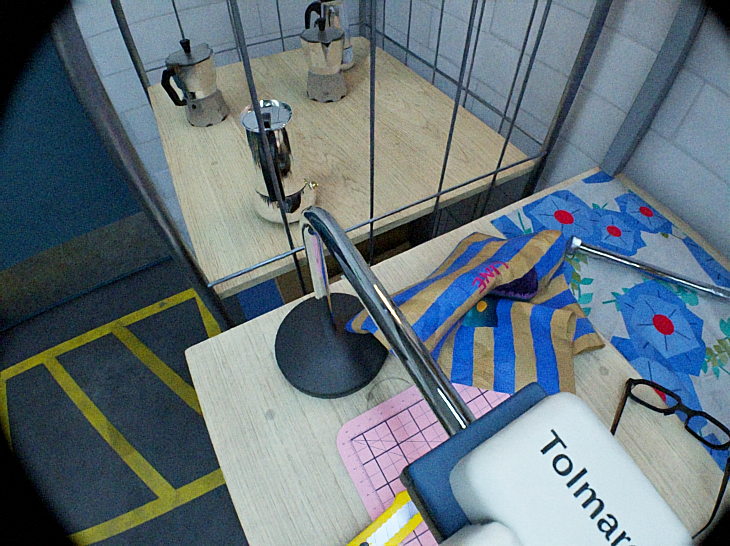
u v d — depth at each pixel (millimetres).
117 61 832
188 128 738
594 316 436
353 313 403
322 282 296
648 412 365
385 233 1166
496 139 746
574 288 460
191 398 1219
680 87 482
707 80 443
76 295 1424
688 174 525
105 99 256
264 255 539
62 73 881
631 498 84
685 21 399
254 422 349
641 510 82
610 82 576
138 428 1144
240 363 385
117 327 1365
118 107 912
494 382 375
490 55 780
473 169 682
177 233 381
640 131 537
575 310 421
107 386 1221
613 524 80
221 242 551
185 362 1298
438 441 343
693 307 448
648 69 512
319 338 380
